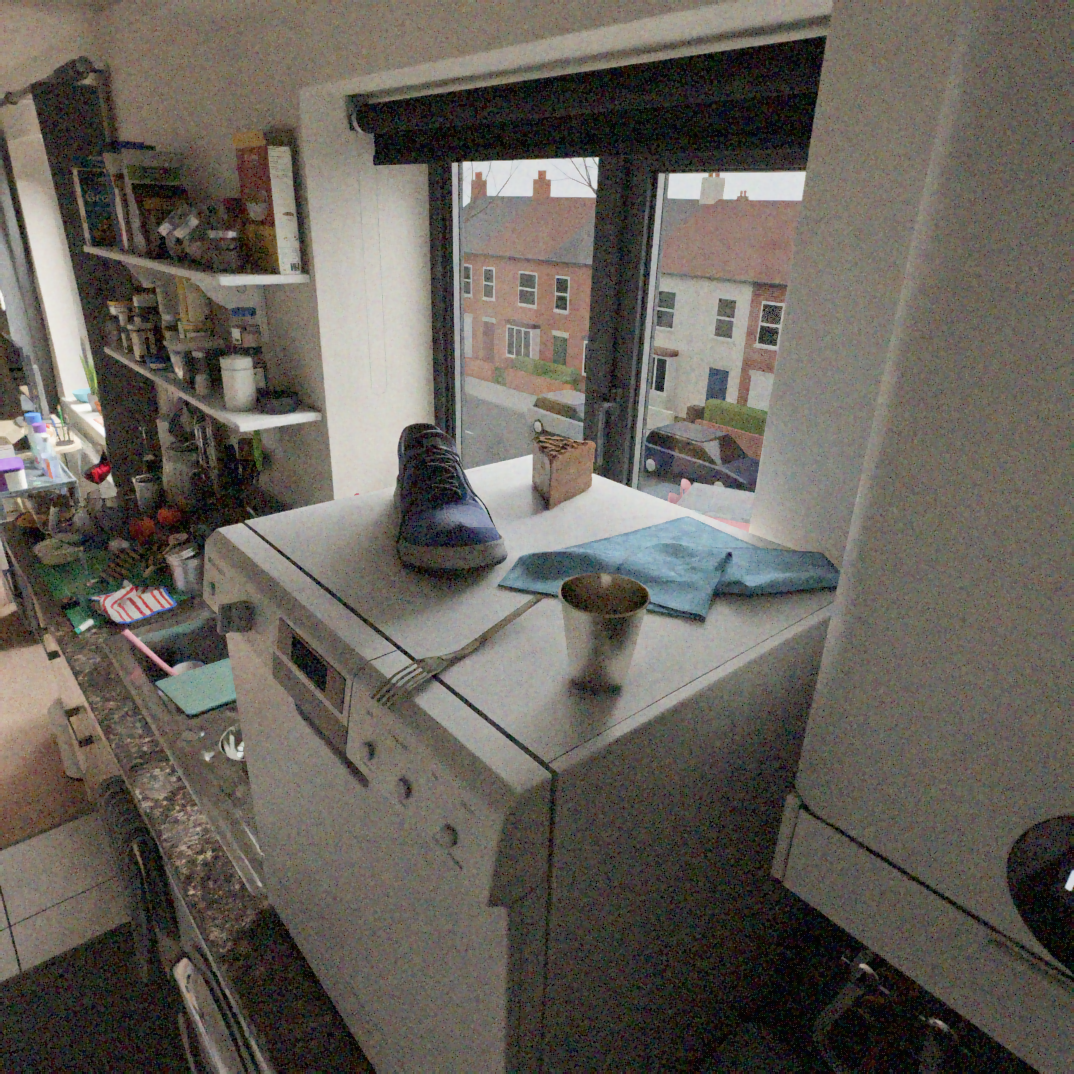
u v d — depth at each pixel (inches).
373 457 74.40
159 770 52.73
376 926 29.15
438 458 32.28
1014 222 14.56
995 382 15.49
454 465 32.59
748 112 37.12
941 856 19.06
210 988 45.33
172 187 76.79
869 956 26.47
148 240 74.24
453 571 28.67
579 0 36.57
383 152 61.77
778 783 29.98
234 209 70.68
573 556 30.30
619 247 54.03
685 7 32.44
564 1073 25.80
